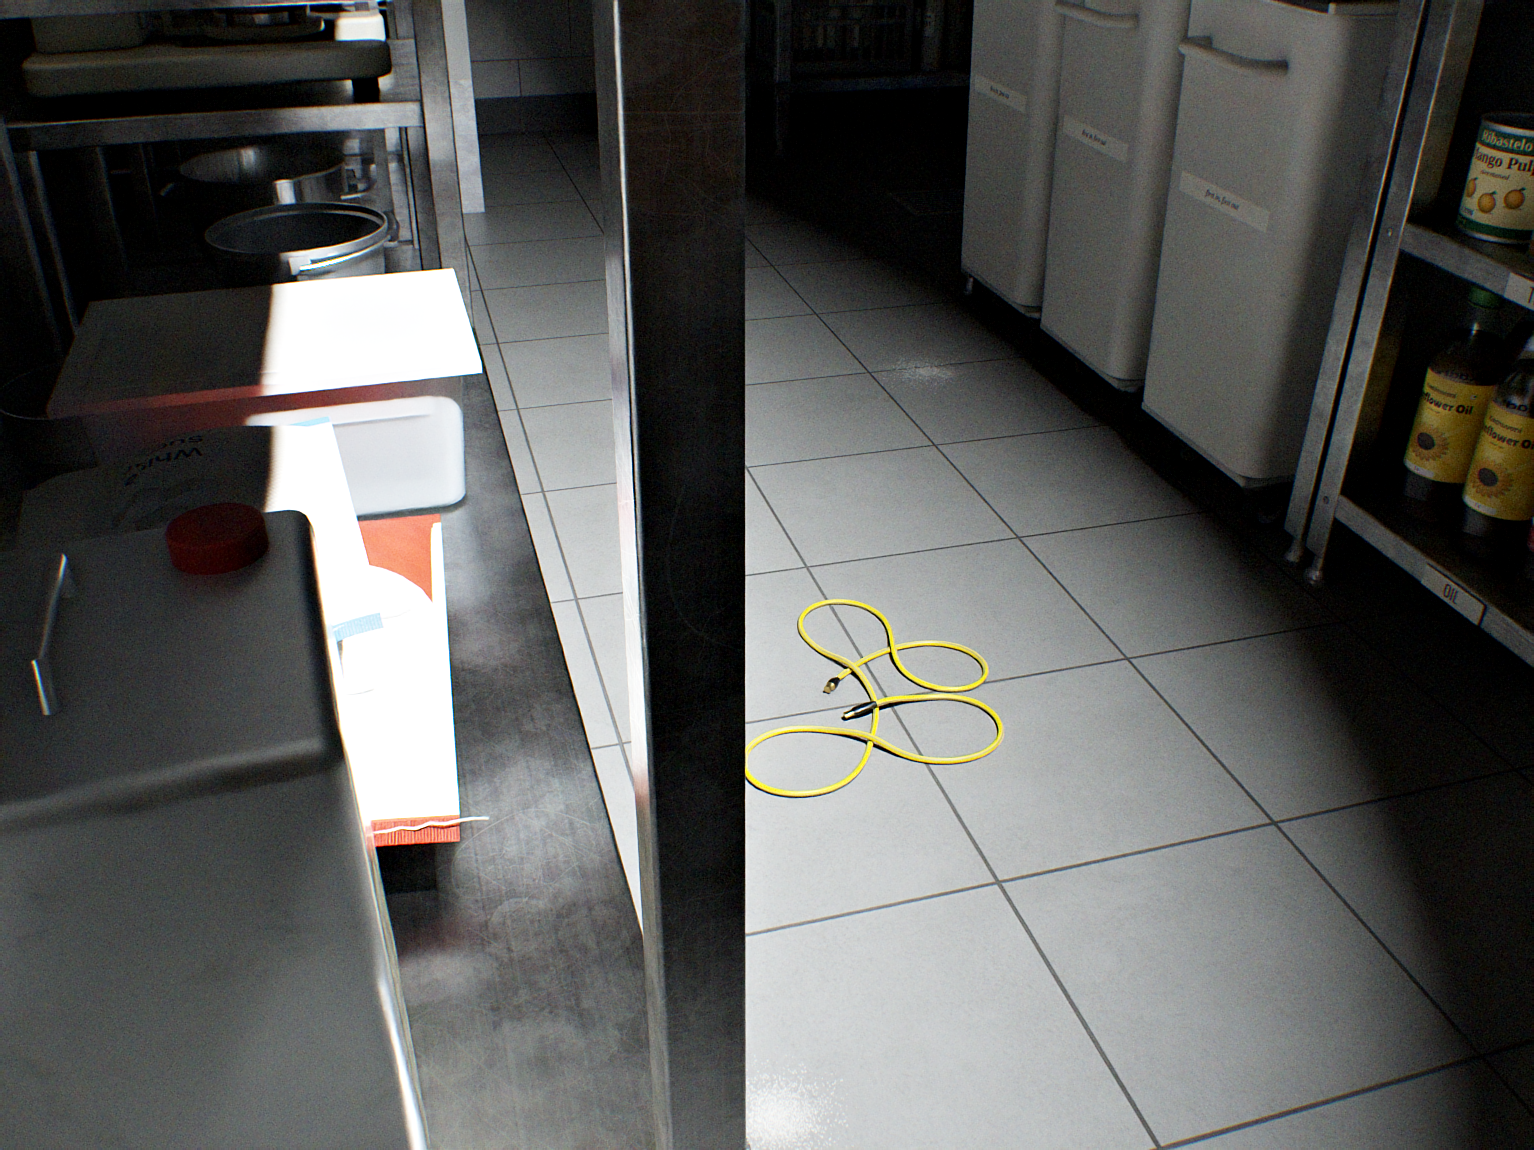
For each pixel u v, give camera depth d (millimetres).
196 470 1001
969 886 1248
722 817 518
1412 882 1255
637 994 877
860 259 2851
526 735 1111
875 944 1184
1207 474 1993
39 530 993
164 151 2867
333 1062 626
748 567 1743
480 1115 794
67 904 534
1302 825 1324
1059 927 1204
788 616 1643
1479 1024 1109
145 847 534
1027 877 1259
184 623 621
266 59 1824
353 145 2973
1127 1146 1009
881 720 1466
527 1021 856
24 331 1746
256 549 670
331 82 1940
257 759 540
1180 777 1387
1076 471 1995
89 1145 598
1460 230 1428
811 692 1509
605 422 2123
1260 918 1215
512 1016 859
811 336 2457
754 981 1146
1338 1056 1081
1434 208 1609
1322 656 1582
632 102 375
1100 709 1487
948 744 1431
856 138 3807
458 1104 801
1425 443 1537
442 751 989
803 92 3527
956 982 1148
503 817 1024
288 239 1755
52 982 548
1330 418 1637
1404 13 1417
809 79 3521
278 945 581
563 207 3168
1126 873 1264
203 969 572
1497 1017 1115
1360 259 1541
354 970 603
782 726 1454
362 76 1871
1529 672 1557
